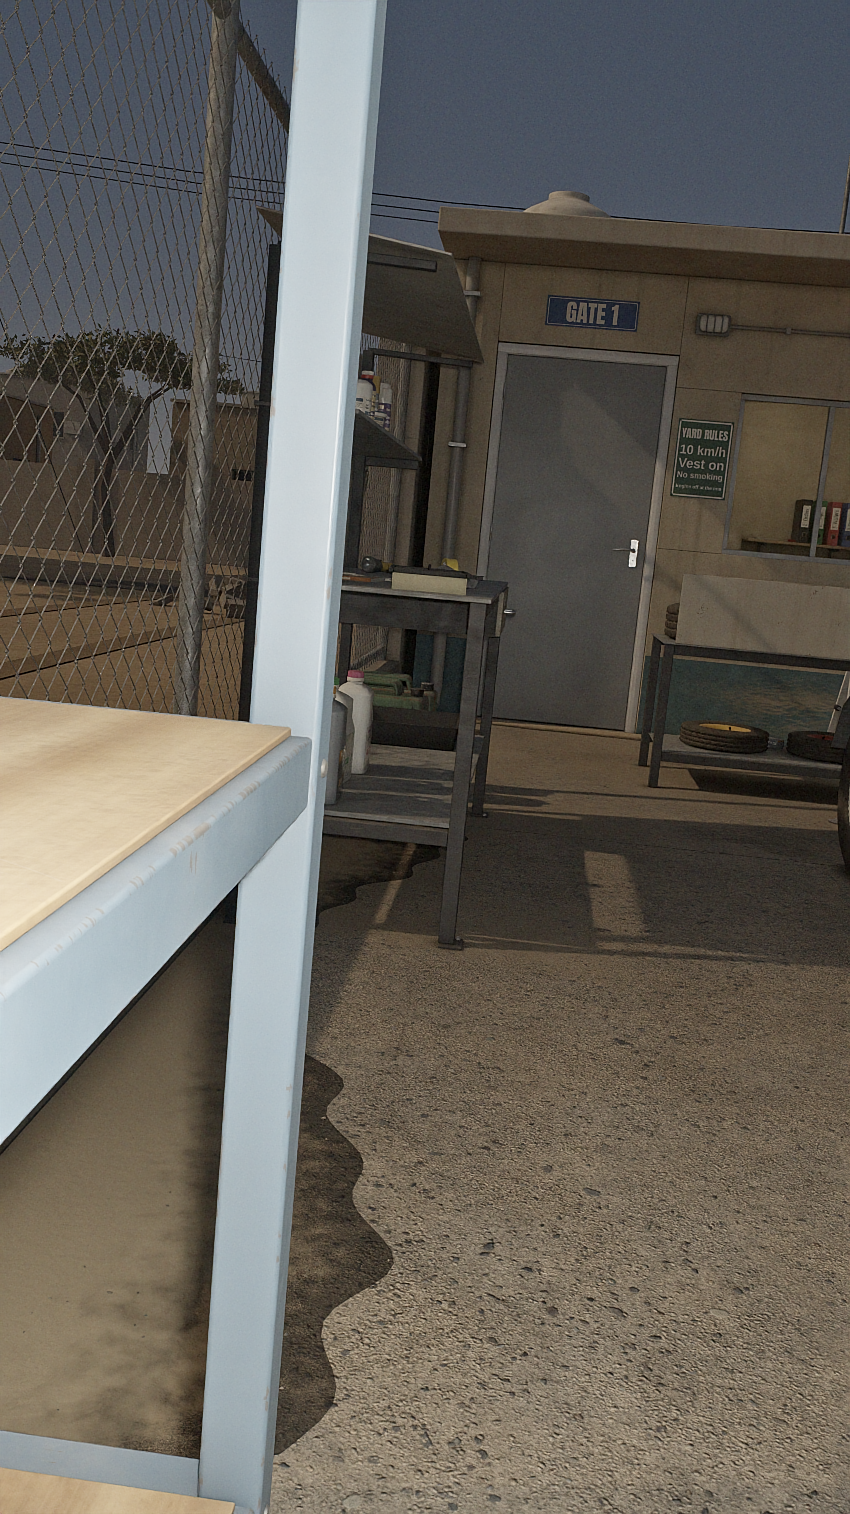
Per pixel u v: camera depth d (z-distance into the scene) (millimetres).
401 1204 1896
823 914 3730
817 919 3670
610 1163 2083
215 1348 600
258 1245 590
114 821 353
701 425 6891
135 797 385
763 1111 2336
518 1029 2626
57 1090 2165
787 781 6039
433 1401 1469
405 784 3562
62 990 265
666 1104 2329
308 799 554
